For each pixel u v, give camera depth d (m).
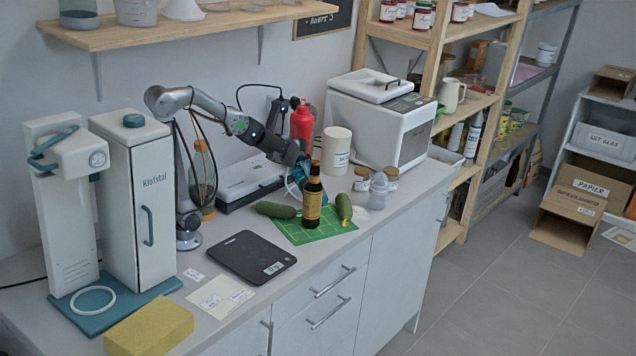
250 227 1.744
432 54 2.182
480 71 3.318
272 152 1.700
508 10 2.826
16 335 1.330
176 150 1.400
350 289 1.919
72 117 1.216
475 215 3.460
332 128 2.093
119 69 1.571
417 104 2.078
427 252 2.403
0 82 1.344
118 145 1.229
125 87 1.606
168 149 1.297
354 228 1.788
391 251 2.081
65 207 1.284
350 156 2.191
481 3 2.931
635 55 3.748
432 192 2.123
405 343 2.628
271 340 1.526
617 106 3.530
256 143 1.641
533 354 2.653
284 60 2.098
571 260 3.372
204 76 1.820
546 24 4.027
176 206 1.404
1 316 1.357
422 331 2.709
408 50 2.813
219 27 1.500
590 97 3.608
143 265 1.375
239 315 1.399
